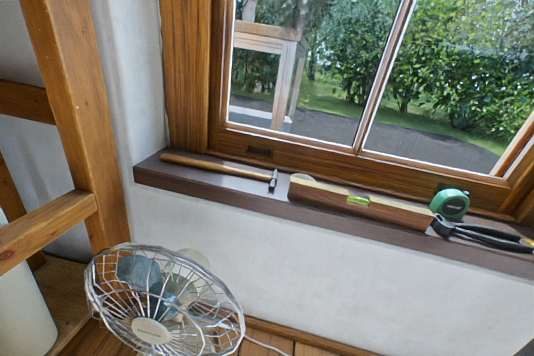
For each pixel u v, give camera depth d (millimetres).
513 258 454
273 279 616
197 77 550
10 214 574
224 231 571
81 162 436
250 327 695
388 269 530
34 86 457
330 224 498
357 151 583
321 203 499
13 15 432
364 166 595
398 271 527
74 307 597
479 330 559
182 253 502
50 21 332
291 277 600
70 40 362
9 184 558
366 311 604
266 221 533
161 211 580
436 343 606
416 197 581
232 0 500
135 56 473
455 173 568
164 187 537
